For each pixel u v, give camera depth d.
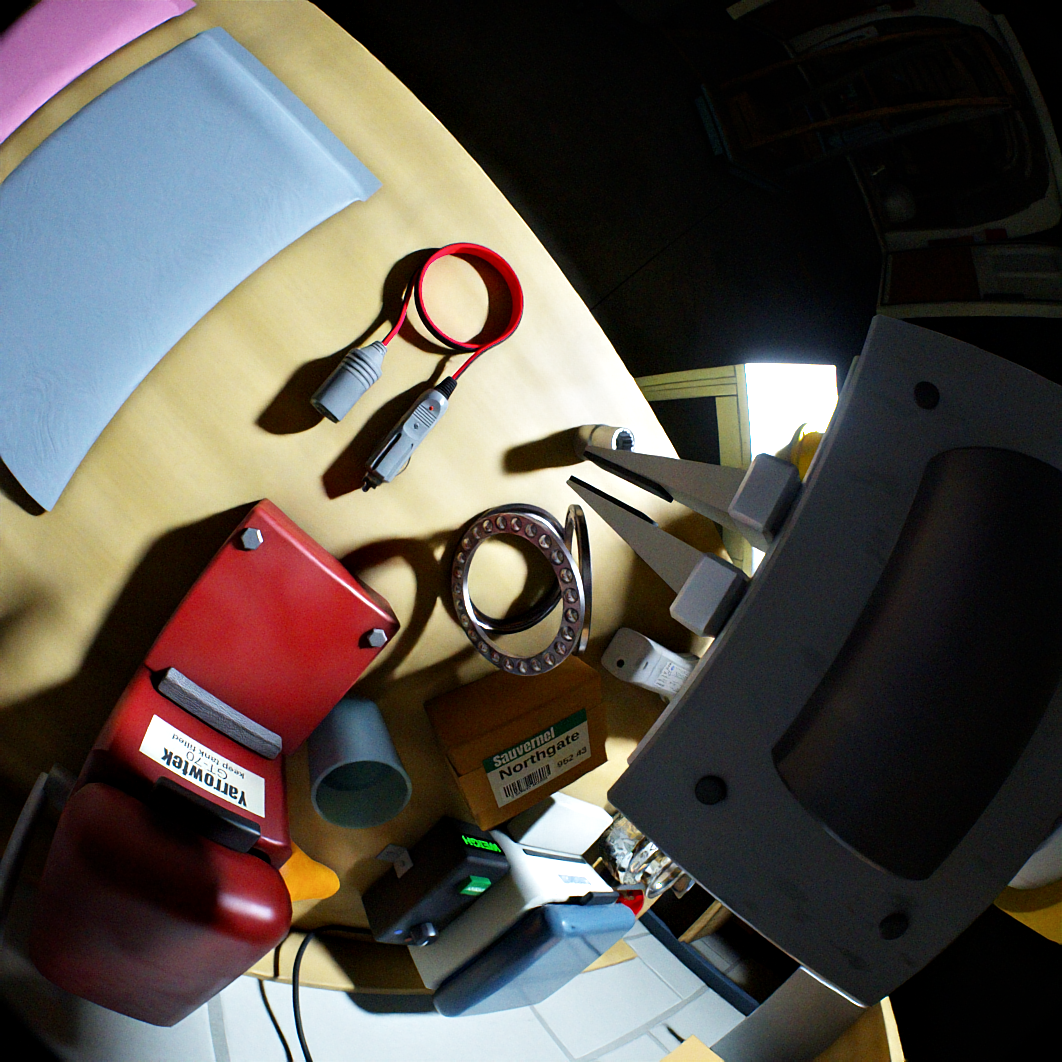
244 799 0.142
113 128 0.088
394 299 0.236
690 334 1.638
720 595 0.087
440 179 0.230
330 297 0.215
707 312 1.681
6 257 0.073
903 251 1.599
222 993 0.124
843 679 0.053
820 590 0.066
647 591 0.399
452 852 0.279
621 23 1.150
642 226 1.417
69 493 0.146
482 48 0.912
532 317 0.288
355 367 0.211
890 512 0.060
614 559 0.368
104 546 0.163
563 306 0.300
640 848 0.377
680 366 1.630
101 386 0.141
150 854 0.074
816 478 0.072
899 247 1.714
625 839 0.395
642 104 1.312
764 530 0.085
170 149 0.121
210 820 0.104
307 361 0.216
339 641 0.211
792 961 0.766
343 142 0.189
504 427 0.292
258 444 0.210
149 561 0.182
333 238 0.206
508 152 1.081
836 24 0.750
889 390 0.064
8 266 0.077
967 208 1.381
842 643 0.060
